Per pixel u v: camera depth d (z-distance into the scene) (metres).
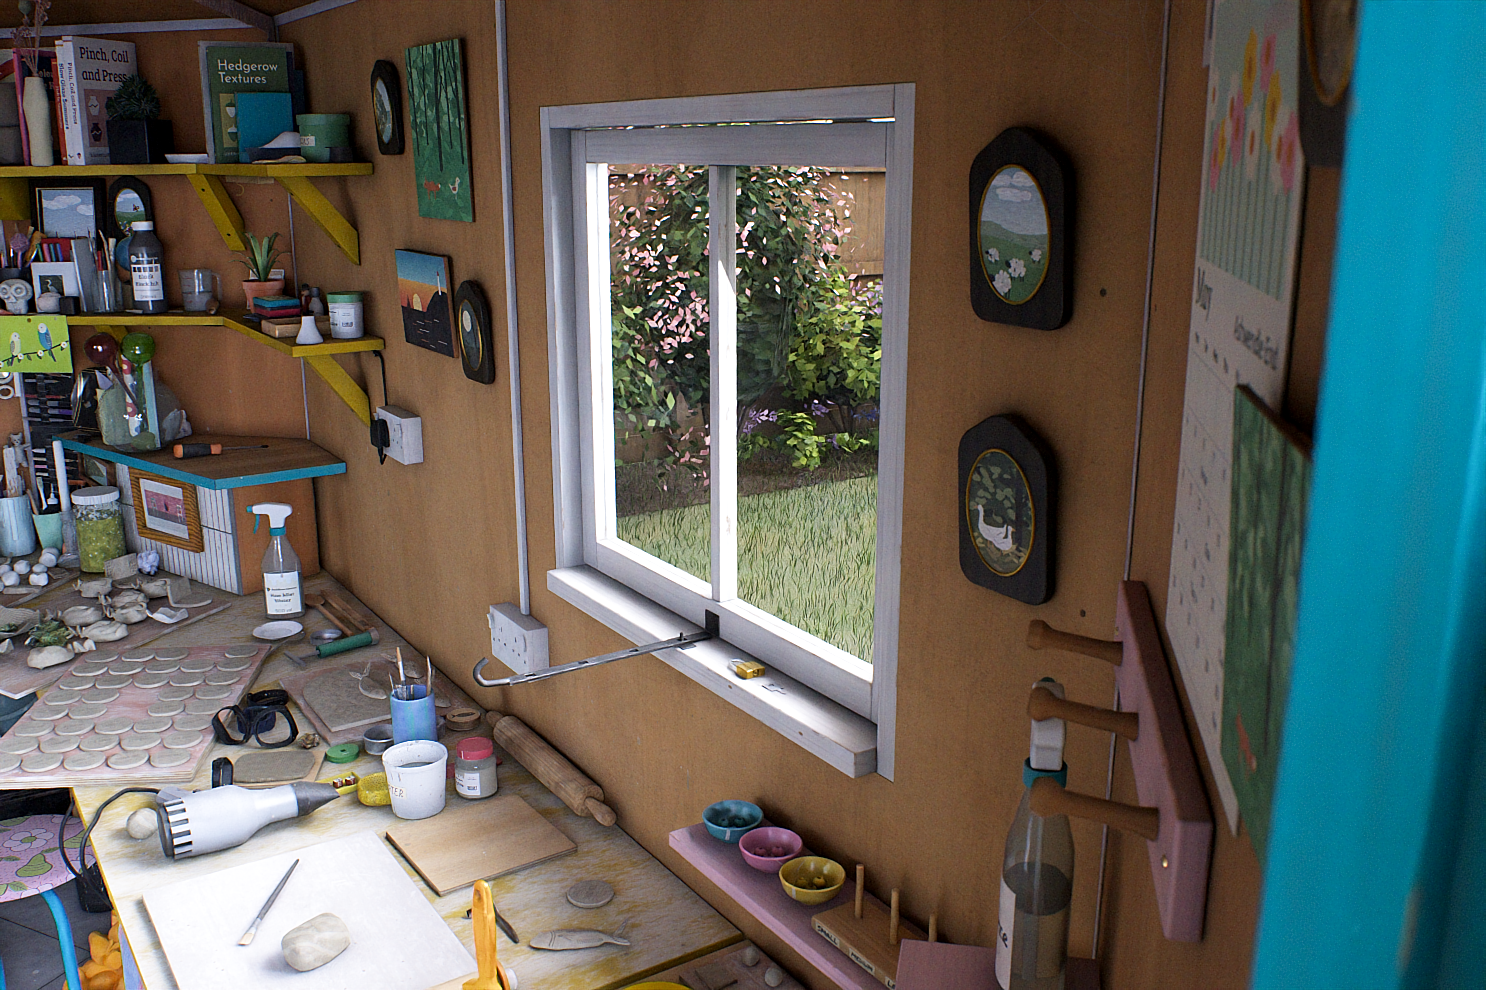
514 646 2.092
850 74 1.261
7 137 2.841
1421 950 0.181
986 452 1.145
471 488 2.251
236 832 1.838
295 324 2.551
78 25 2.951
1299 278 0.484
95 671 2.439
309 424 3.072
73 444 3.073
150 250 2.898
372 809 1.983
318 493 3.090
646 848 1.877
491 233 2.029
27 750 2.116
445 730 2.258
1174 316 0.843
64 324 2.910
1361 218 0.168
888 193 1.287
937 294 1.203
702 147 1.553
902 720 1.336
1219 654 0.602
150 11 2.855
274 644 2.649
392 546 2.668
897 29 1.196
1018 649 1.179
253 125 2.619
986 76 1.112
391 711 2.080
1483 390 0.158
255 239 2.832
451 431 2.293
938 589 1.260
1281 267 0.505
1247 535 0.491
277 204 2.969
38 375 3.184
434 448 2.378
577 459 1.950
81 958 2.844
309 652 2.607
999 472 1.139
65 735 2.167
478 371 2.116
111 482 3.139
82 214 3.056
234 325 2.800
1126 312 1.024
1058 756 0.989
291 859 1.817
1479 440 0.160
